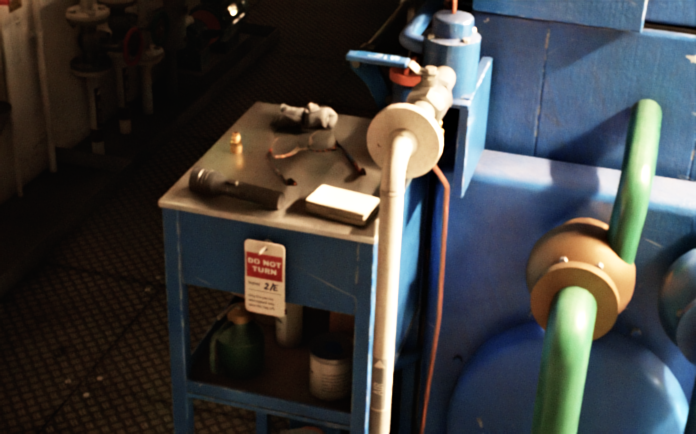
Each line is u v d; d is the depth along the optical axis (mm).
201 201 1837
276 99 4464
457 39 1866
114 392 2735
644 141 1964
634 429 2149
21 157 3620
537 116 2165
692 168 2134
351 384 2021
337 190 1845
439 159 2398
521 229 2124
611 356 2108
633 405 2131
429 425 2391
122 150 3952
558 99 2138
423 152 1633
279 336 2142
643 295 2123
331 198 1819
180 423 2047
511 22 2092
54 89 3757
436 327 2049
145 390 2749
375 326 1708
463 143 1940
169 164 3883
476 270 2189
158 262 3294
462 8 2655
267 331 2196
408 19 2734
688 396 2198
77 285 3157
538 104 2153
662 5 2023
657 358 2172
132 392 2739
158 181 3762
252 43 5023
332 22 5364
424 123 1612
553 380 1858
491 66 2091
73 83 3878
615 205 1932
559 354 1836
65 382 2759
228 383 2040
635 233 1936
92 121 3836
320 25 5314
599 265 1941
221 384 2036
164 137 4014
